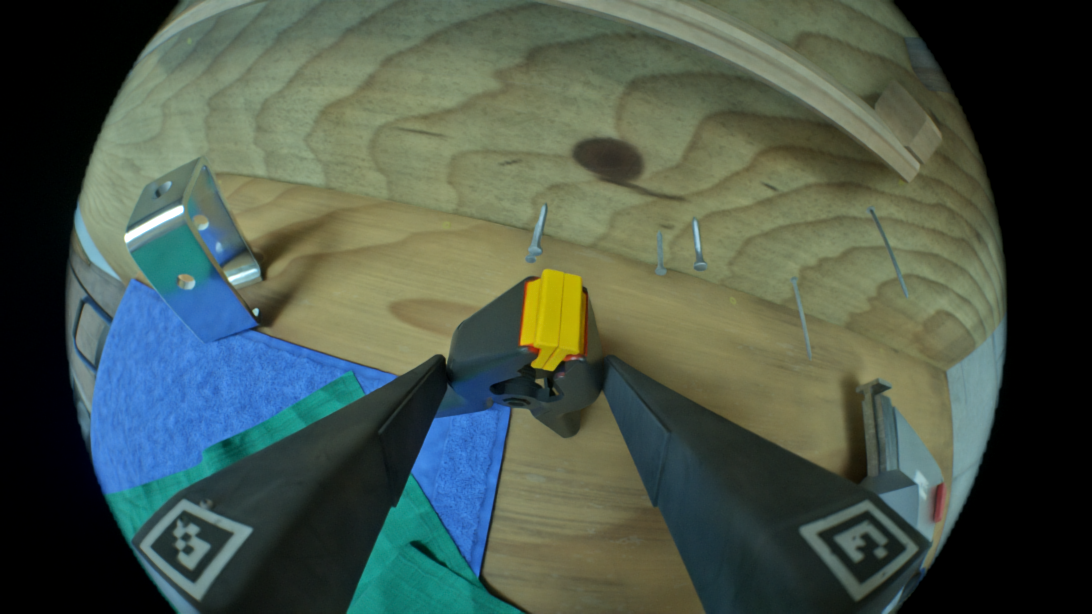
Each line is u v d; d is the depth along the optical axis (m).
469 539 0.189
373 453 0.075
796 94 0.121
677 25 0.113
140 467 0.143
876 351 0.334
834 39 0.120
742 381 0.278
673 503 0.075
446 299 0.266
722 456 0.065
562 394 0.143
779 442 0.256
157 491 0.141
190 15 0.090
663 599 0.187
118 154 0.244
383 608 0.152
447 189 0.289
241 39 0.163
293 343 0.227
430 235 0.291
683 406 0.093
